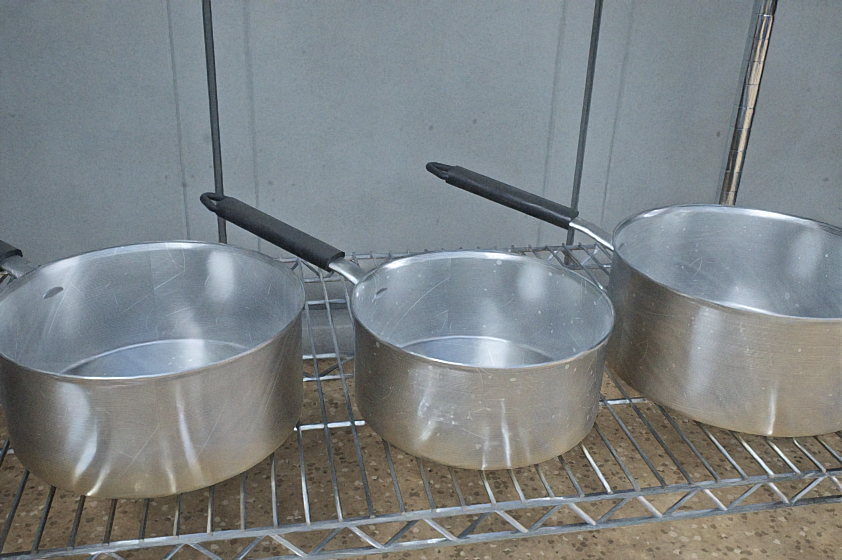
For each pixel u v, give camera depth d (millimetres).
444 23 954
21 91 911
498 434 588
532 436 595
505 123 1018
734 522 806
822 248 791
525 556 754
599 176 1069
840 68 1059
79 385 520
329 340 1050
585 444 912
